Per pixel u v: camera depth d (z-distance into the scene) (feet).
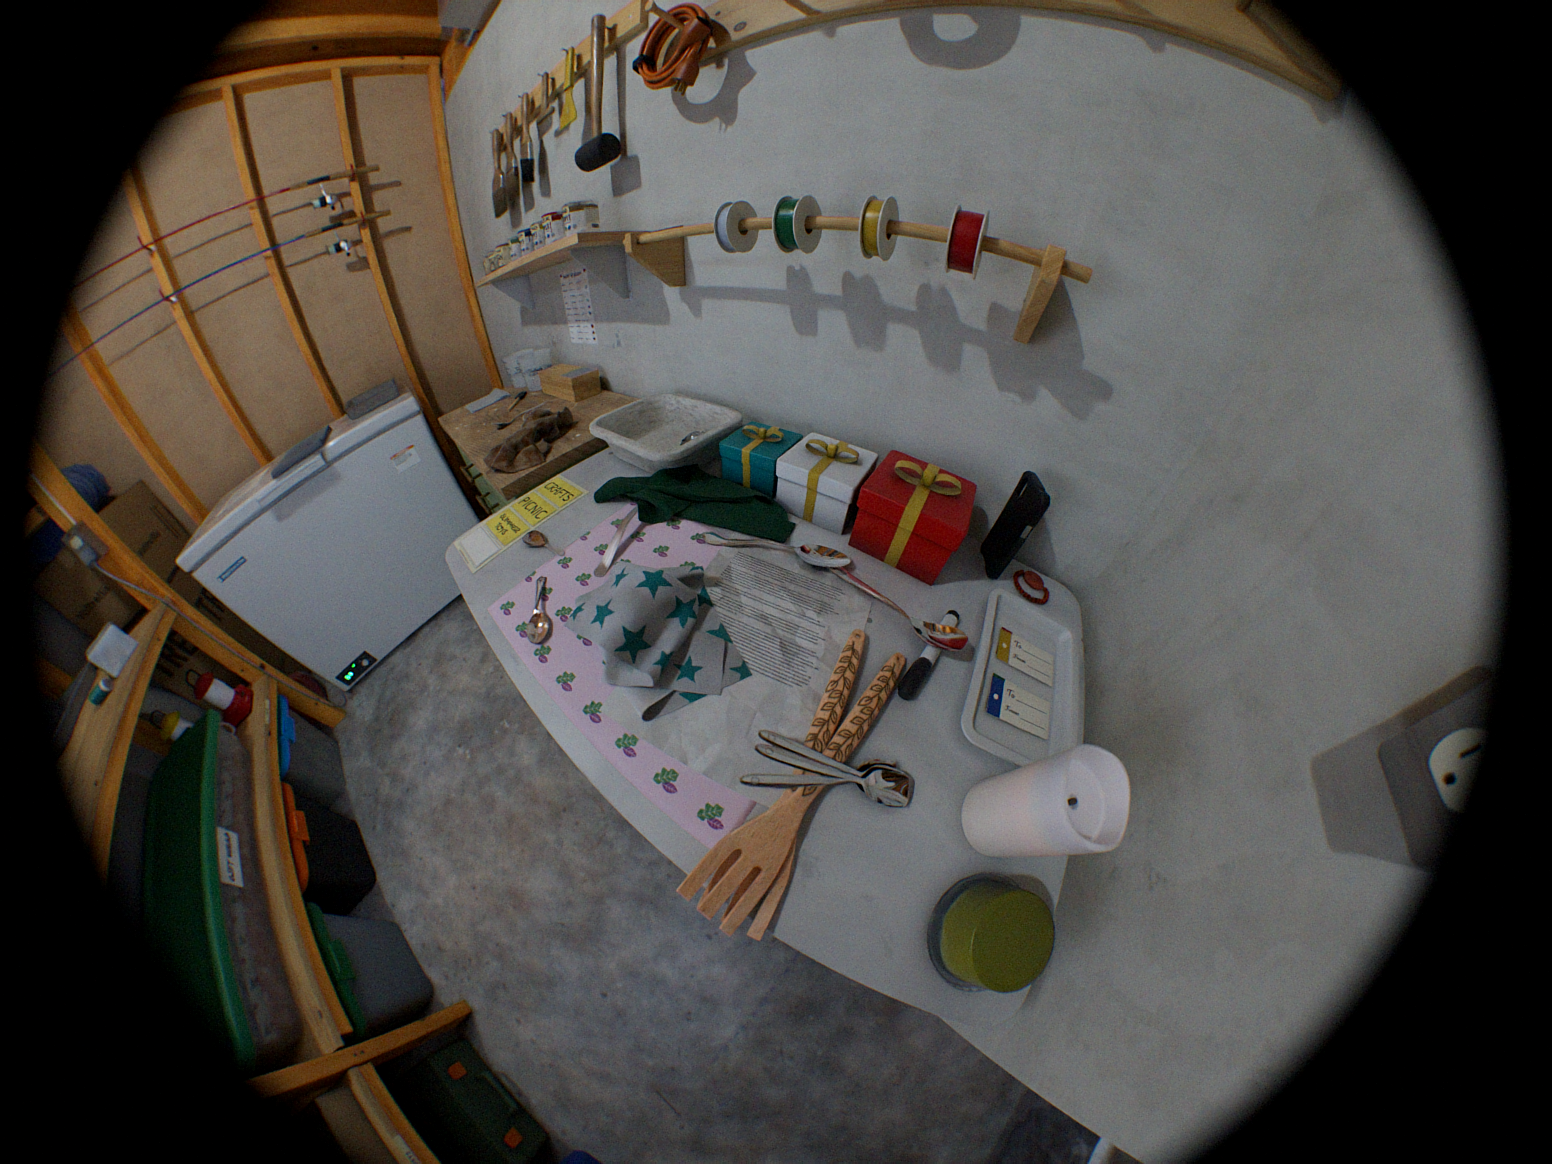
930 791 0.783
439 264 2.797
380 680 2.731
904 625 1.210
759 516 1.616
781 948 1.659
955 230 0.669
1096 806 0.450
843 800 0.780
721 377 2.053
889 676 1.009
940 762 0.844
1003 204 0.723
